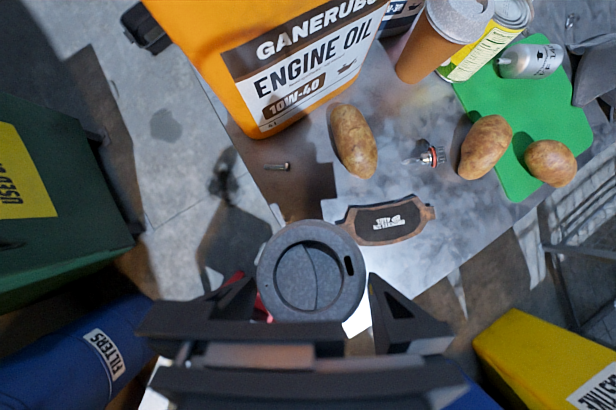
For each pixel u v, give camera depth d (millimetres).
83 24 902
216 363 59
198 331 67
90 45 909
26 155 545
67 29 895
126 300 876
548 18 299
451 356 1113
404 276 281
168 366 56
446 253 286
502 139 230
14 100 585
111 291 948
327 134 269
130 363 699
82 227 640
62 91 901
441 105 282
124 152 945
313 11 111
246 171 1000
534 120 292
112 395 611
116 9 916
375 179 275
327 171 270
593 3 306
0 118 529
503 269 1131
